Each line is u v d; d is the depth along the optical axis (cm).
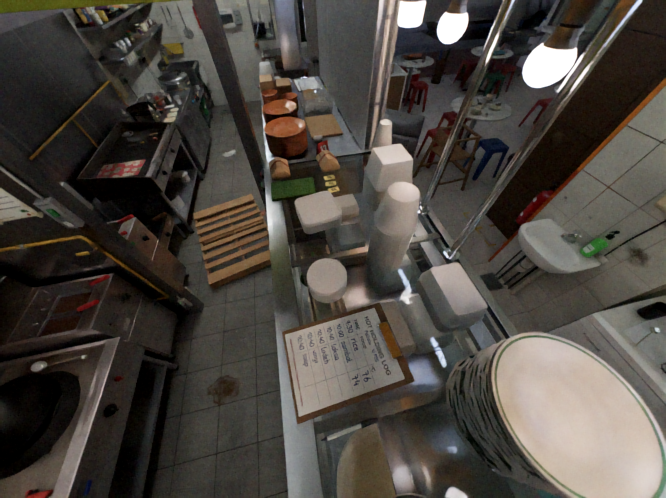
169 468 161.8
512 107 480.0
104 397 123.9
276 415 178.2
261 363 200.6
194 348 209.6
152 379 175.9
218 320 224.7
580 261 158.7
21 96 183.6
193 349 209.1
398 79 372.5
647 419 34.3
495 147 310.1
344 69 145.5
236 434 172.0
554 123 204.1
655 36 142.6
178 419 178.4
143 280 169.3
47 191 106.9
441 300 61.9
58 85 216.9
